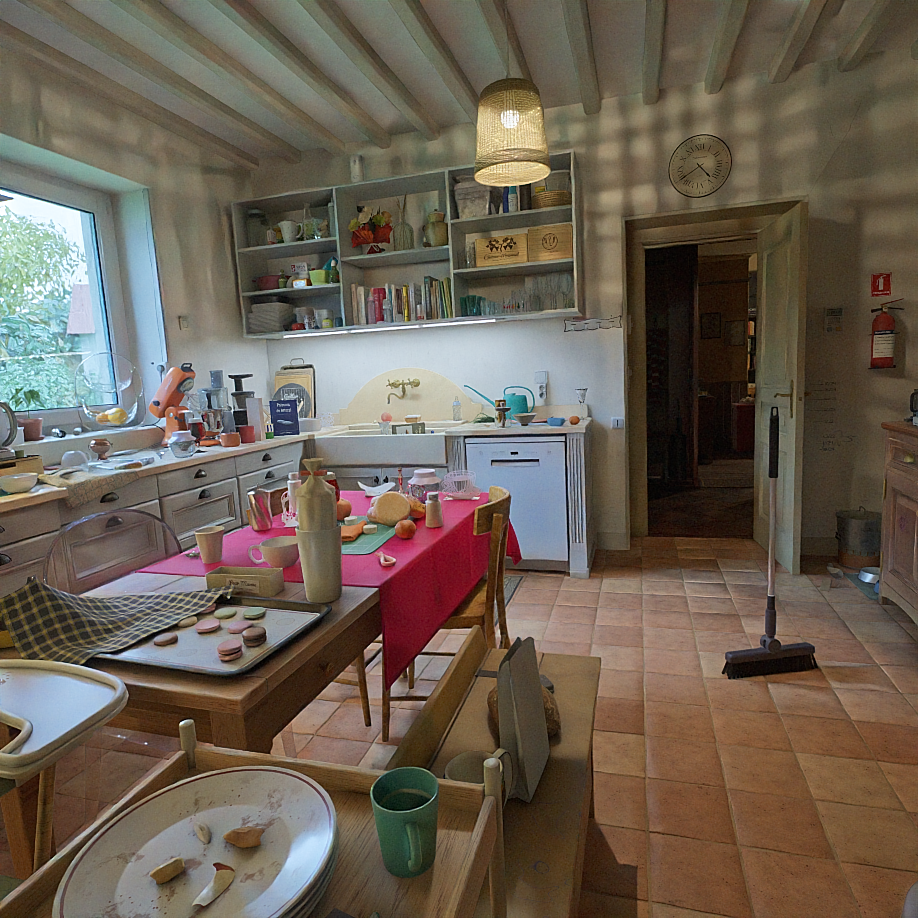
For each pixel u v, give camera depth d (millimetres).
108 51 2826
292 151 4256
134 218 3631
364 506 2338
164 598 1361
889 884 1431
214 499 3102
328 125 3948
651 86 3468
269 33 2784
